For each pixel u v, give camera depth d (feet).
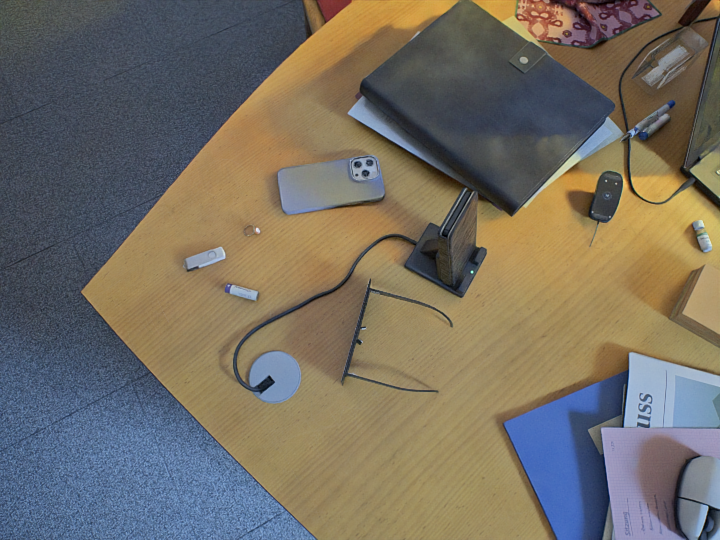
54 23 6.217
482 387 2.462
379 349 2.518
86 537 4.429
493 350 2.520
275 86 3.012
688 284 2.607
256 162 2.848
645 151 2.887
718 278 2.528
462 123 2.667
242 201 2.771
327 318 2.566
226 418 2.409
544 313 2.582
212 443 4.682
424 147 2.788
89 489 4.551
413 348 2.521
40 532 4.439
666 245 2.705
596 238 2.715
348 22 3.168
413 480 2.327
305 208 2.722
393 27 3.158
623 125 2.941
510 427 2.383
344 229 2.722
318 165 2.807
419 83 2.746
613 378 2.461
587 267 2.662
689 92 3.017
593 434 2.376
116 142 5.690
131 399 4.803
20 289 5.139
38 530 4.444
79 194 5.482
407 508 2.290
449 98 2.717
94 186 5.514
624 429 2.330
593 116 2.695
